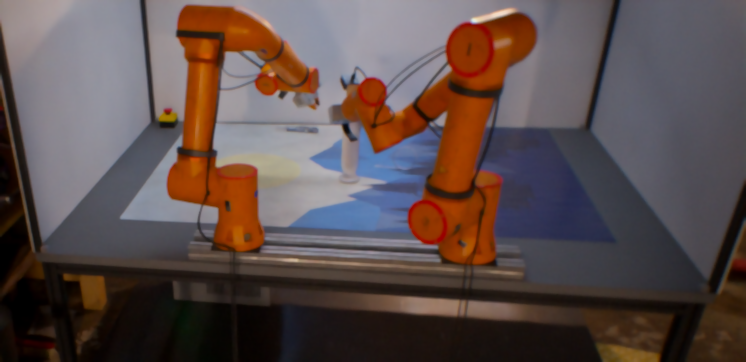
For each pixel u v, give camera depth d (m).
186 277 2.083
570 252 1.976
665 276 1.841
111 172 2.693
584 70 2.741
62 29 2.230
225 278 2.065
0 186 2.184
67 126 2.317
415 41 2.819
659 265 1.890
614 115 2.567
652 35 2.270
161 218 2.308
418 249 1.967
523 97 2.838
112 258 2.093
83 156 2.466
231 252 2.009
